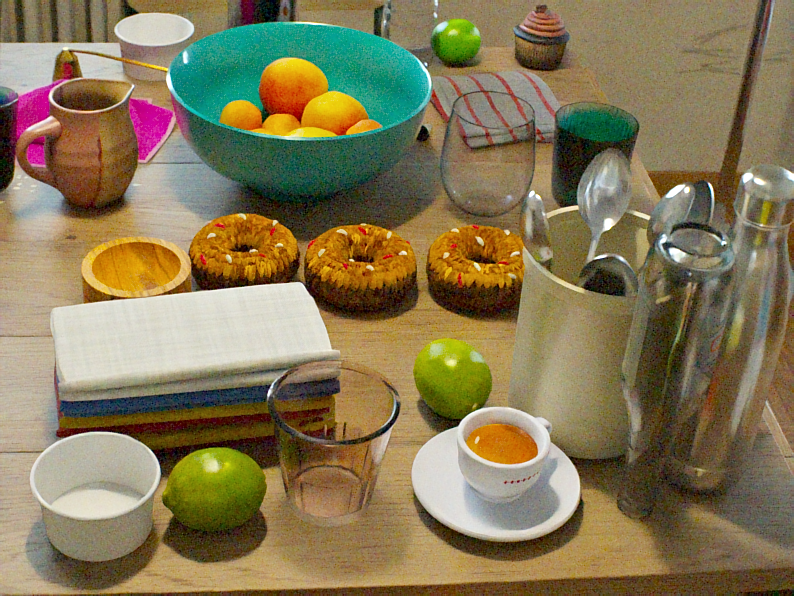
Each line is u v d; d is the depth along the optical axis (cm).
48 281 116.6
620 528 96.3
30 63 150.8
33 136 120.0
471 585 91.4
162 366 95.4
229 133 119.3
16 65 150.2
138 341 97.5
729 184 251.0
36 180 130.2
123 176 124.5
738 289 89.8
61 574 89.2
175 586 89.1
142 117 140.2
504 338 114.1
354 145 120.0
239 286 114.2
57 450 92.8
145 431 98.1
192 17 251.0
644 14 260.6
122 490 95.3
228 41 135.9
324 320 114.6
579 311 94.8
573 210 102.6
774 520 97.9
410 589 90.9
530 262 96.7
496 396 107.7
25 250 120.2
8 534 91.8
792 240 275.9
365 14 254.5
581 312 94.7
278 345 98.3
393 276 114.2
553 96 150.2
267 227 118.4
